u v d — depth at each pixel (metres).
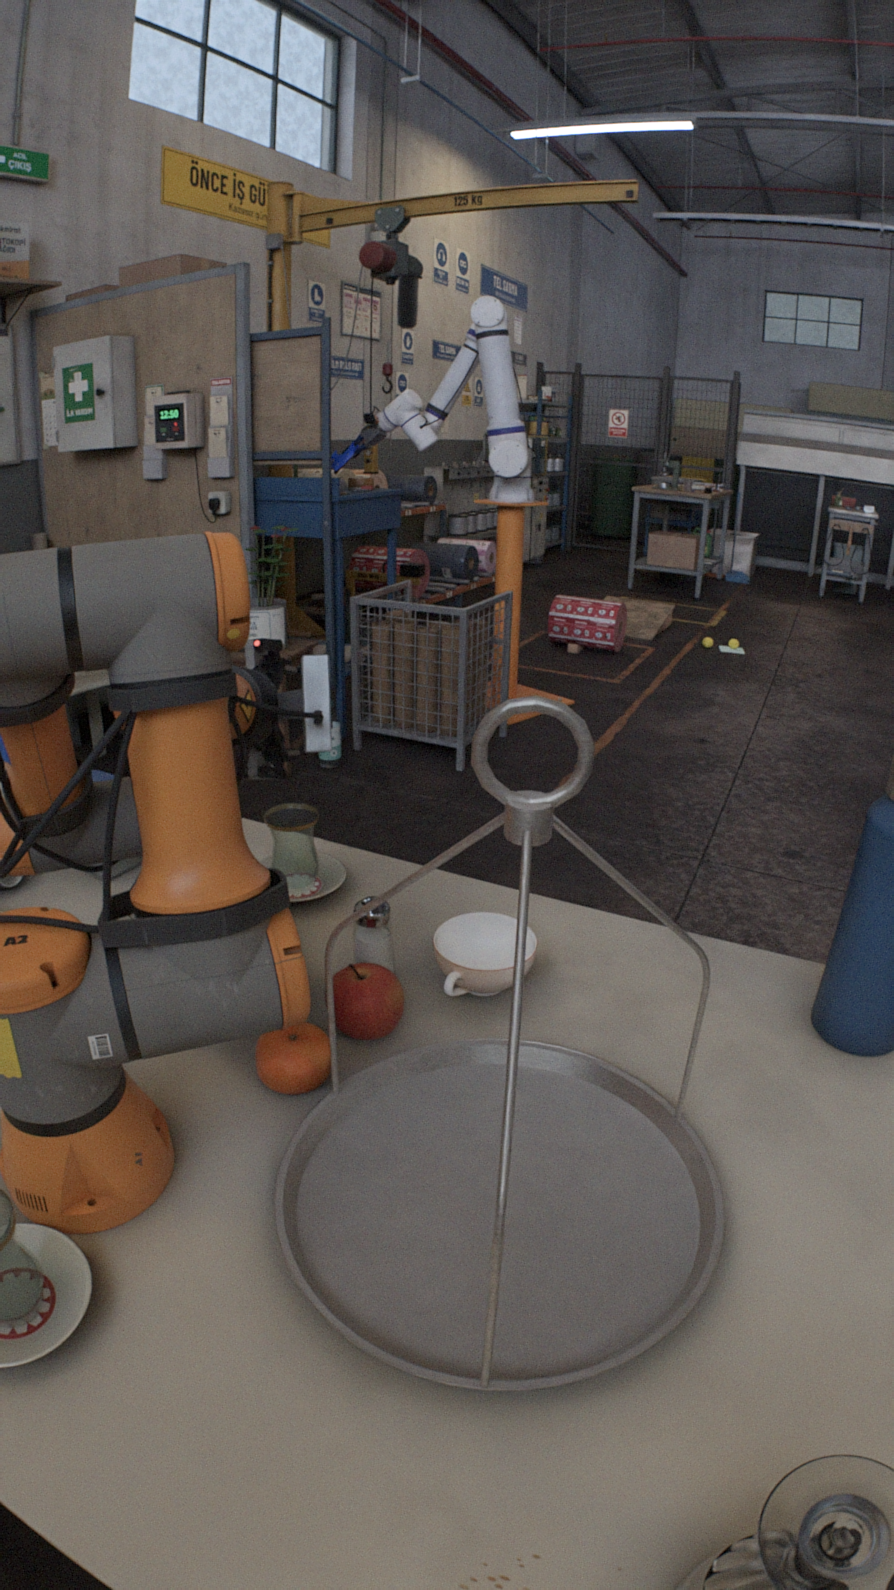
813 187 10.439
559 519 9.907
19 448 3.247
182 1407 0.384
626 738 3.493
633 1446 0.373
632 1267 0.484
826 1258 0.483
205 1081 0.635
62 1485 0.326
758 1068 0.662
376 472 4.113
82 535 3.401
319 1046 0.621
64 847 0.566
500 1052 0.663
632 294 10.892
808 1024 0.713
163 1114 0.598
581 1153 0.577
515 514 3.465
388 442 6.049
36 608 0.404
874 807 0.625
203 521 3.087
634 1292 0.467
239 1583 0.293
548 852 2.554
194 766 0.463
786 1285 0.467
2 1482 0.319
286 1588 0.293
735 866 2.493
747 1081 0.648
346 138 4.627
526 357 7.991
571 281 8.669
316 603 5.197
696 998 0.751
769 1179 0.551
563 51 6.491
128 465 3.141
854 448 7.614
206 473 2.994
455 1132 0.595
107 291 2.858
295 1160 0.548
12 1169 0.481
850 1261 0.479
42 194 2.864
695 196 11.283
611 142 8.904
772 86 6.791
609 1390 0.407
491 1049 0.664
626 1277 0.477
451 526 6.179
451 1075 0.652
